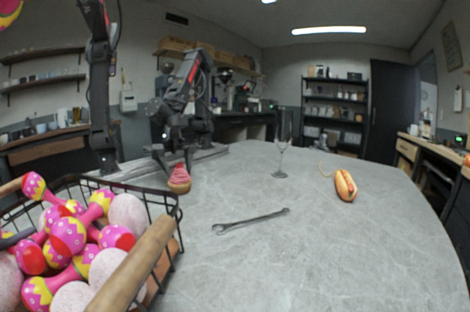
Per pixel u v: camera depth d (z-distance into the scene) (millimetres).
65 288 63
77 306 54
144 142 1763
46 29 564
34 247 78
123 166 489
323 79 2265
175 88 478
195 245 245
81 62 1005
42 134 597
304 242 238
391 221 228
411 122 1411
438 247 90
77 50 879
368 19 1063
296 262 200
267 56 3130
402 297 70
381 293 98
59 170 1056
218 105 2543
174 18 1568
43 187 155
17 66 466
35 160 836
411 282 80
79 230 121
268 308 134
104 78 333
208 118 672
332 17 1380
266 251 230
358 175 495
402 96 1436
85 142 1243
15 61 413
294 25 1897
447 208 211
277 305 137
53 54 726
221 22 2031
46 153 640
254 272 192
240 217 322
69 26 747
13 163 434
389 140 1773
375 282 120
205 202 377
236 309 137
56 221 106
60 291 57
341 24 1468
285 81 3035
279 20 1828
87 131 865
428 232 141
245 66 2478
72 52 871
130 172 441
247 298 151
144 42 1434
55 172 1022
